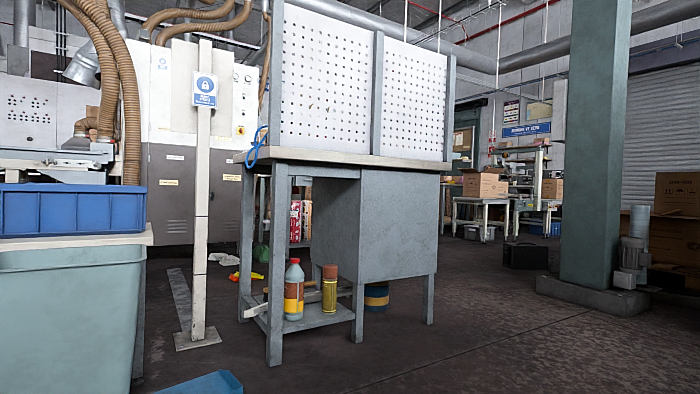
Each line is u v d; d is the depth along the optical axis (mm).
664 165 5415
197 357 1368
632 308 2017
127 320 909
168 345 1461
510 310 2032
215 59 1542
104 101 2386
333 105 1403
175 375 1239
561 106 2300
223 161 2861
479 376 1300
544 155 7046
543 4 6985
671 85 5391
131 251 1115
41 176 2486
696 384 1313
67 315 841
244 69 2927
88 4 2234
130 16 6047
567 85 2297
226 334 1581
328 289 1496
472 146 5440
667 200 2749
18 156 2181
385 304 1951
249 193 1712
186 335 1542
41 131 5225
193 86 1452
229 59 1574
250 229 1721
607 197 2093
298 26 1311
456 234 5417
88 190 1126
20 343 801
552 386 1254
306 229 3332
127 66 2369
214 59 1540
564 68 6754
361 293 1537
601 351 1550
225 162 2870
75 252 1040
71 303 842
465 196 4883
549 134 6969
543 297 2310
